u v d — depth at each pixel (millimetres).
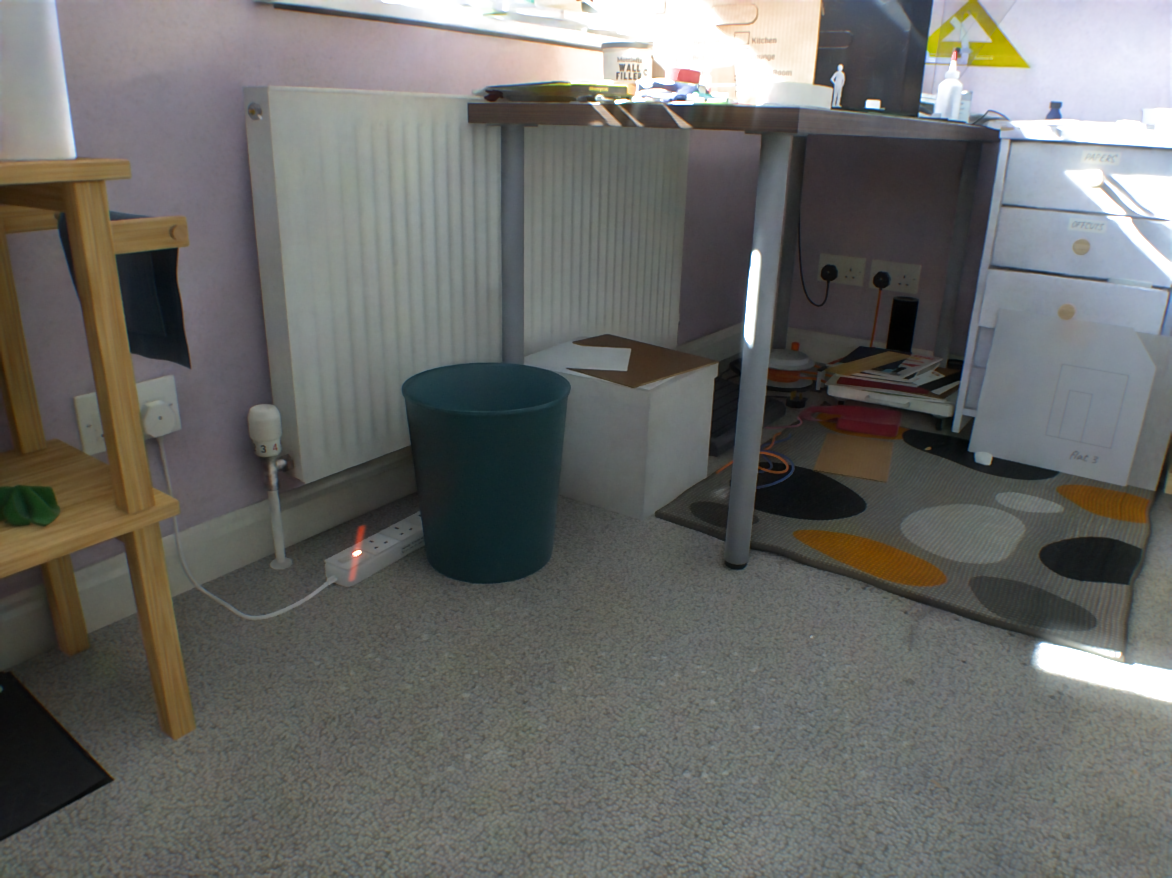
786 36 1408
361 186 1327
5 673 1092
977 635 1250
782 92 1194
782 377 2409
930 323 2486
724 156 2447
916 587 1358
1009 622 1264
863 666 1173
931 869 842
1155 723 1060
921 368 2217
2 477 963
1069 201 1780
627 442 1561
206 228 1218
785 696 1107
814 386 2412
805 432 2044
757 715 1070
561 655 1182
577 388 1587
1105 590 1358
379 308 1408
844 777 967
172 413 1208
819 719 1064
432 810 905
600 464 1612
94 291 801
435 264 1490
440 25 1471
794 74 1418
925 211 2407
